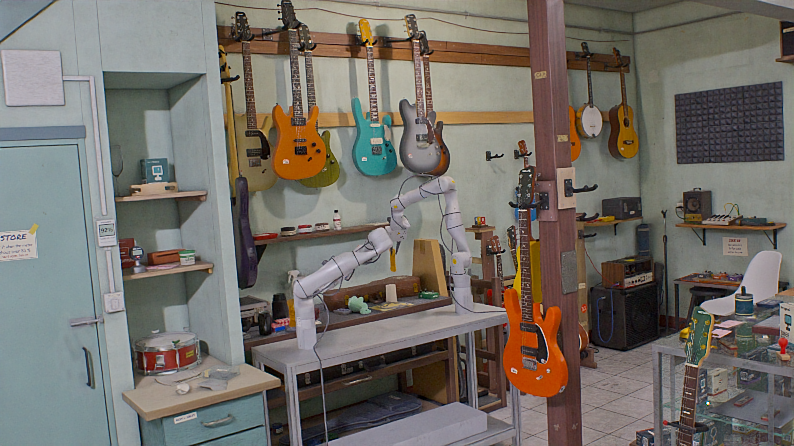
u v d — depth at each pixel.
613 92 5.904
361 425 3.950
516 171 5.204
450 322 3.490
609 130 5.883
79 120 2.528
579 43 5.610
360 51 4.300
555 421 2.982
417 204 4.638
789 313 2.297
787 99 5.061
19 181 2.410
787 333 2.315
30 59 2.404
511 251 5.070
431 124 4.290
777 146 5.139
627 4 5.679
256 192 3.929
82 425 2.563
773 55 5.106
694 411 2.055
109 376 2.618
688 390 2.075
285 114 4.001
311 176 3.783
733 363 2.249
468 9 4.862
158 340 2.986
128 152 3.126
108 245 2.587
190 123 3.024
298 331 3.149
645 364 5.092
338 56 4.205
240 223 3.061
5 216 2.386
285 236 3.915
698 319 2.105
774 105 5.126
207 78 2.822
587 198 5.728
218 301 2.977
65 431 2.526
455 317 3.595
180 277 3.292
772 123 5.147
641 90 6.066
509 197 5.167
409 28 4.176
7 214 2.390
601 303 5.579
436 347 4.152
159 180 3.108
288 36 3.674
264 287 3.978
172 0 2.721
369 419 3.963
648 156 6.083
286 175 3.689
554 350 2.761
